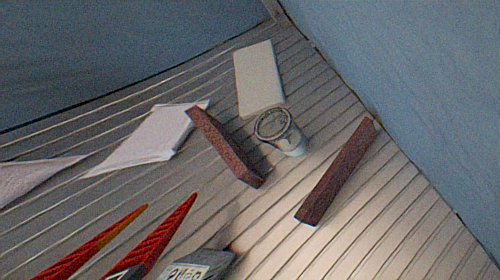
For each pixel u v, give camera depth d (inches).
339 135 36.60
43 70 35.87
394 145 36.11
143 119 37.70
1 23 32.77
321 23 29.45
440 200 33.29
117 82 39.43
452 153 20.05
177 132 35.54
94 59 36.91
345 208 32.18
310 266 30.11
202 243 31.15
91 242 27.82
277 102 37.77
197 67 41.86
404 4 12.94
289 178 33.72
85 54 36.29
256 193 32.94
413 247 30.46
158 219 32.86
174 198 33.18
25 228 33.50
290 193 32.91
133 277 25.19
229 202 32.83
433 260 29.97
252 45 42.50
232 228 31.49
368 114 38.25
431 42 13.18
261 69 40.32
